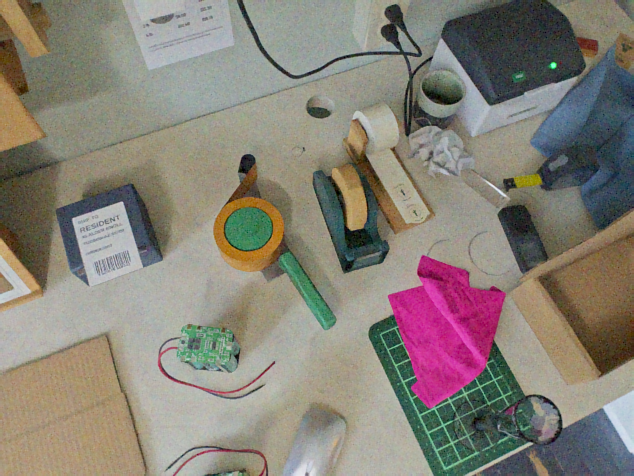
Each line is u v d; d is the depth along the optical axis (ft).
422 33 3.054
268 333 2.391
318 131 2.872
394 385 2.303
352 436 2.217
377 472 2.160
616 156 2.813
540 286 2.246
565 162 2.567
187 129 2.849
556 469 4.920
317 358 2.351
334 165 2.783
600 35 3.258
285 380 2.306
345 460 2.176
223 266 2.521
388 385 2.311
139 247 2.292
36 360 2.304
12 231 2.511
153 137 2.820
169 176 2.722
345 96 2.980
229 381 2.296
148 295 2.448
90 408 2.206
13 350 2.319
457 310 2.406
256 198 2.485
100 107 2.520
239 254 2.361
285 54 2.731
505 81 2.541
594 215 2.668
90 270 2.231
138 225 2.330
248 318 2.418
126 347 2.343
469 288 2.479
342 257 2.423
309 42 2.723
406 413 2.254
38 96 2.300
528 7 2.691
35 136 1.736
